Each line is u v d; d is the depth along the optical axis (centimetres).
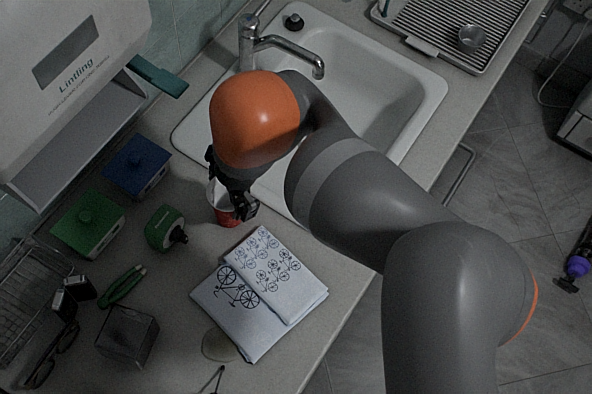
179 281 120.3
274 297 118.6
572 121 228.1
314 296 118.9
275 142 87.7
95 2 74.0
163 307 118.0
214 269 121.8
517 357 208.0
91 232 117.7
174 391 111.7
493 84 145.2
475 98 143.1
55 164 92.9
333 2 152.6
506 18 152.7
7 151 74.6
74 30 73.4
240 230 125.6
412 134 136.8
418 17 150.6
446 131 138.8
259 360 114.9
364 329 208.7
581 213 232.6
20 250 120.9
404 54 147.2
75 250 118.4
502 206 231.7
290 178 78.6
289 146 90.8
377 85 151.8
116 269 120.5
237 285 119.9
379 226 74.2
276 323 117.0
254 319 117.1
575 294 218.8
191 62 141.7
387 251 75.2
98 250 119.5
